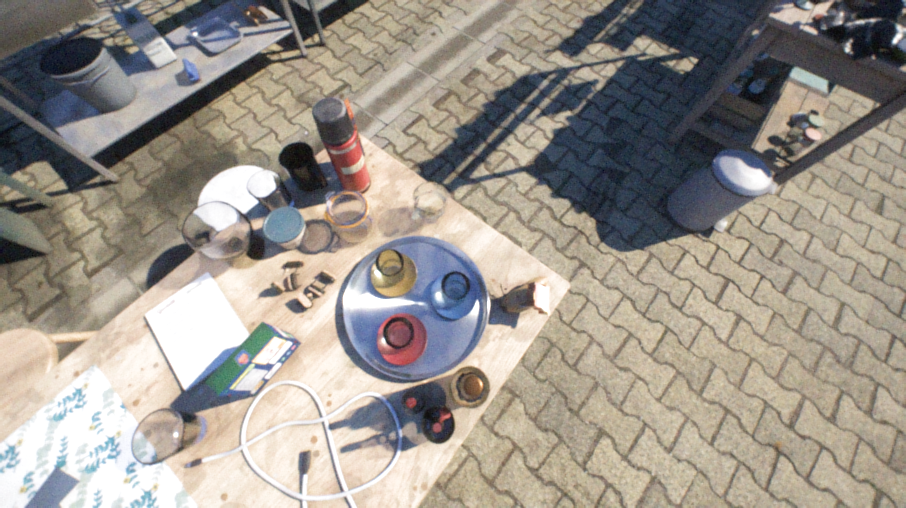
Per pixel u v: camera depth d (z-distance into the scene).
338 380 0.686
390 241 0.798
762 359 1.447
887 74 1.234
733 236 1.705
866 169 1.902
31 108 2.028
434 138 1.957
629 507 1.218
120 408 0.656
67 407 0.655
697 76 2.217
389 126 1.992
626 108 2.087
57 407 0.655
